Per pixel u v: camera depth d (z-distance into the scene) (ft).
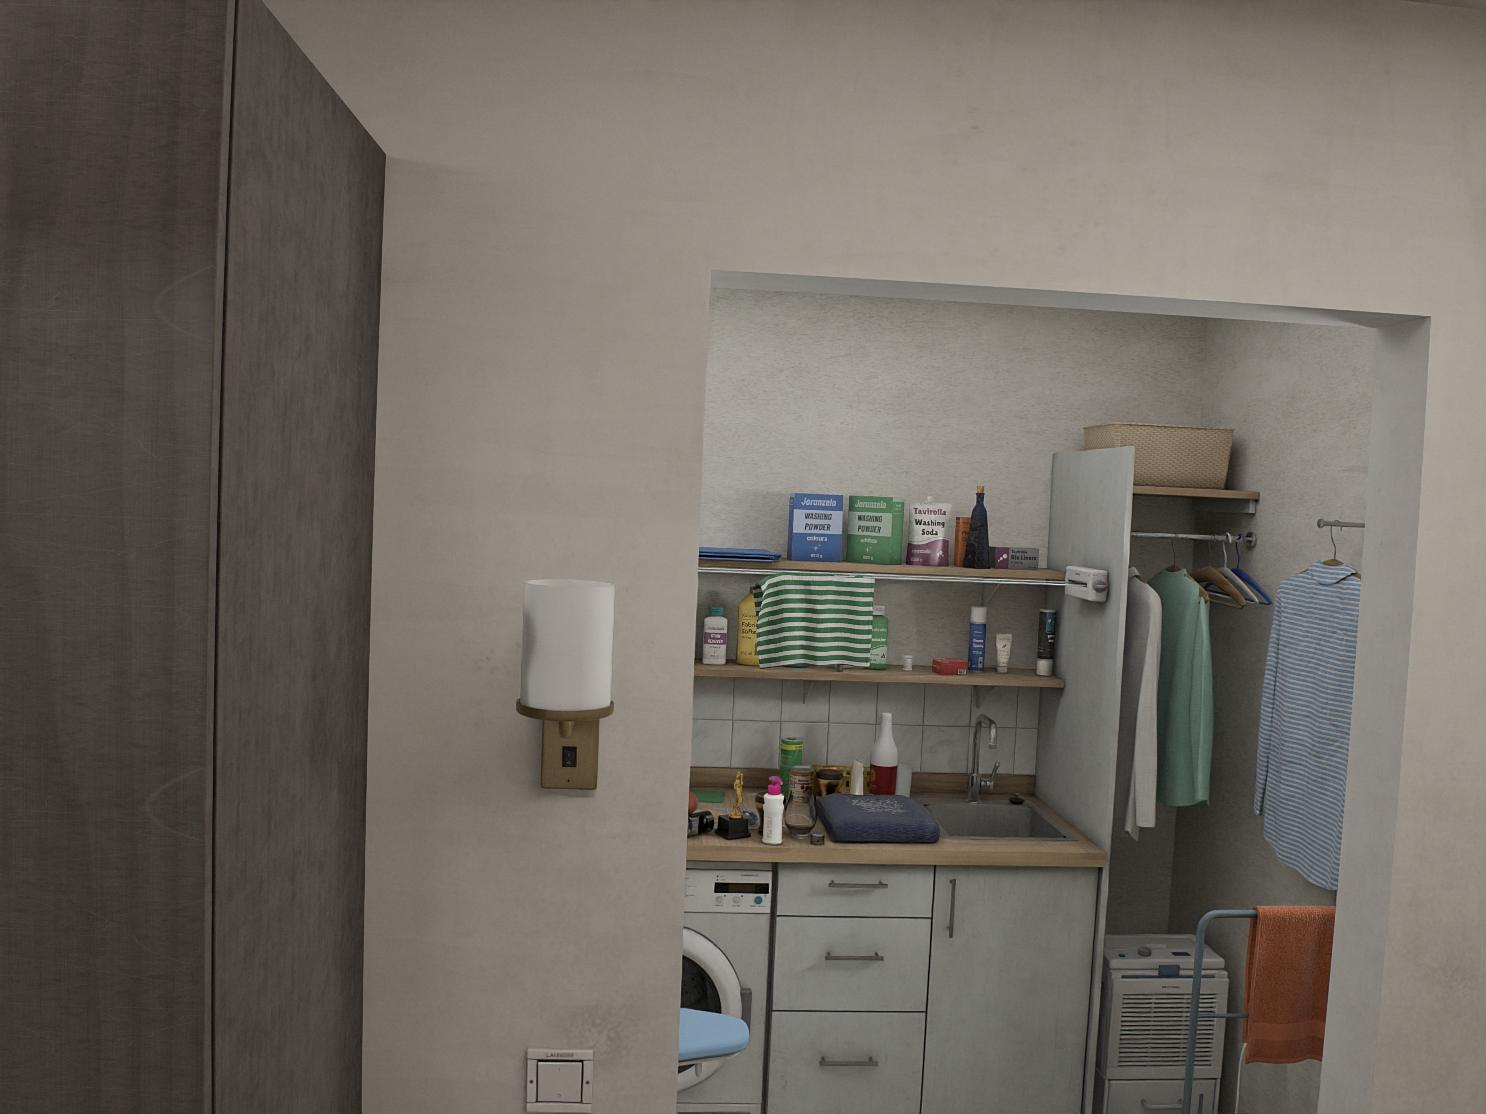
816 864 9.997
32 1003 2.972
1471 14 4.849
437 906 4.737
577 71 4.611
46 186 2.874
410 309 4.613
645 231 4.660
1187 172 4.798
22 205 2.872
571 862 4.766
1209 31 4.775
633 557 4.721
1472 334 4.918
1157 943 10.935
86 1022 2.984
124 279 2.899
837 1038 10.087
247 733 3.264
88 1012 2.983
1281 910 7.497
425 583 4.670
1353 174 4.848
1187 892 11.827
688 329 4.691
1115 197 4.783
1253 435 10.885
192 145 2.894
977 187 4.742
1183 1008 10.467
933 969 10.115
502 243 4.624
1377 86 4.836
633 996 4.811
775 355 11.657
